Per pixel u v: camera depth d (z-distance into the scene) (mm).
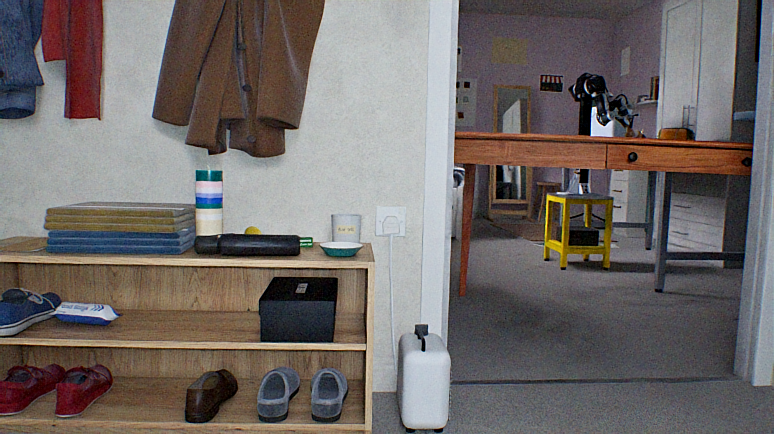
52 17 1454
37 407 1420
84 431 1385
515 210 6845
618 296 3029
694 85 4264
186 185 1643
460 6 6573
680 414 1587
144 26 1592
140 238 1380
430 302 1704
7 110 1556
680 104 4469
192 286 1637
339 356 1682
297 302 1376
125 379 1628
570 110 7020
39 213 1626
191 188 1645
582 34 6936
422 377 1428
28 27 1503
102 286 1622
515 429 1491
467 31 6854
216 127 1444
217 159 1641
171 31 1505
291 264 1353
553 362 2004
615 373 1904
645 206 5442
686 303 2896
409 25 1634
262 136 1540
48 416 1374
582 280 3429
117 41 1592
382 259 1697
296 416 1434
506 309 2719
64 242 1359
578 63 6969
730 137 3837
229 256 1383
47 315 1493
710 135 4076
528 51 6920
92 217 1364
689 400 1684
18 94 1487
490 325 2447
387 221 1656
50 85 1593
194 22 1445
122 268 1620
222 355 1662
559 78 6971
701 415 1580
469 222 2818
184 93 1478
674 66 4556
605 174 7125
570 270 3743
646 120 6162
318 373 1580
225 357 1663
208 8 1416
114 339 1360
